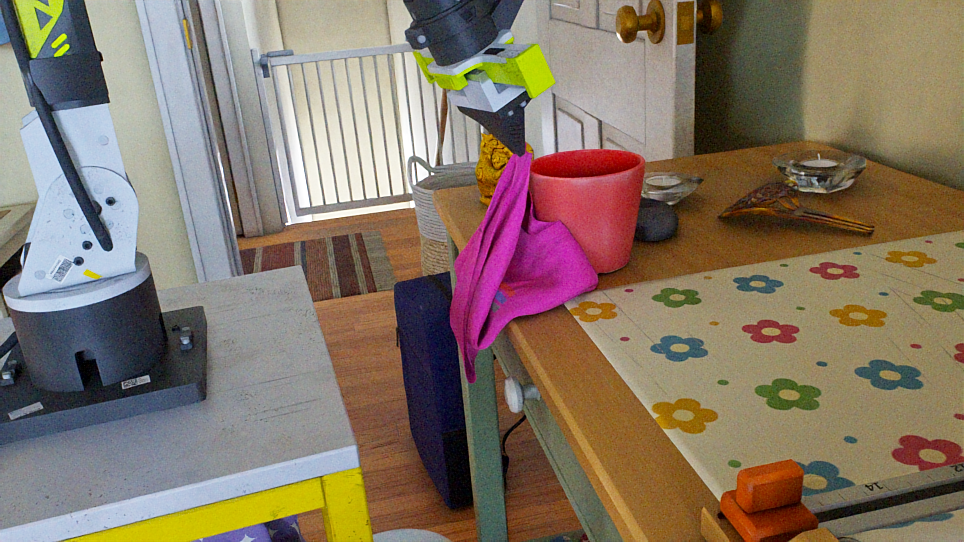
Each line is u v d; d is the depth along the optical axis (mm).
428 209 2606
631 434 490
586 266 681
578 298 685
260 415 525
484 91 622
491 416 1114
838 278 681
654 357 578
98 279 544
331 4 6941
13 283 554
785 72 1230
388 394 2074
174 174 1771
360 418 1975
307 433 500
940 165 947
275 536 1154
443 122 4347
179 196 1790
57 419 521
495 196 715
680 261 745
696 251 765
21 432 517
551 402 548
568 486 627
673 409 512
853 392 514
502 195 718
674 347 589
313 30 6983
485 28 622
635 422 502
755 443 471
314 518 1631
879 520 379
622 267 742
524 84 579
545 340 617
